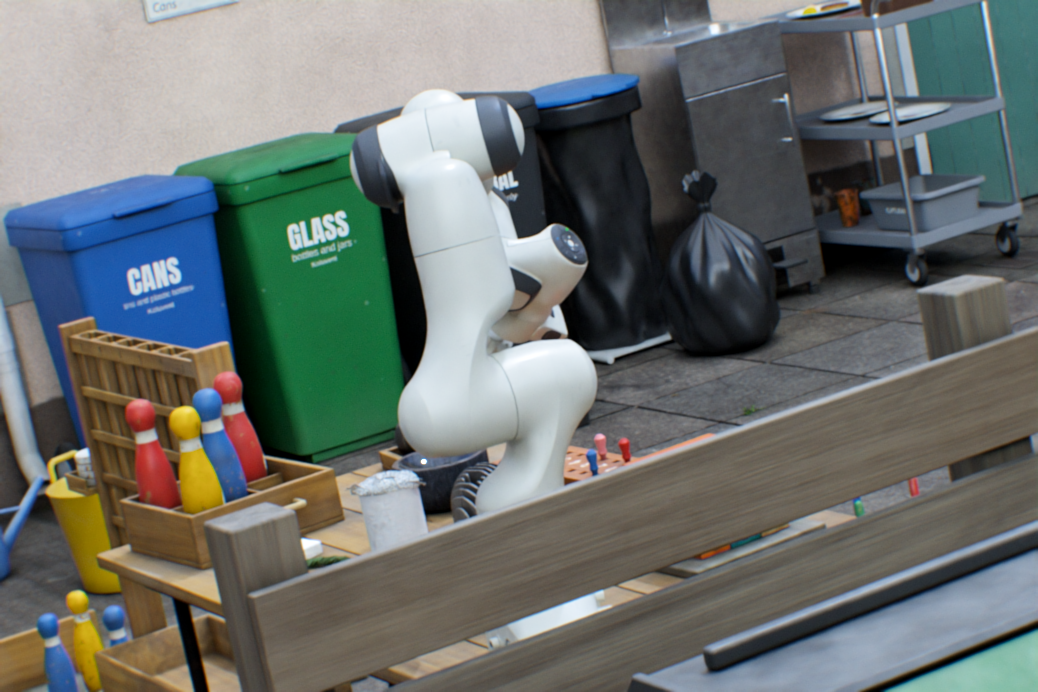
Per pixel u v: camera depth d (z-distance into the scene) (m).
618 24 9.313
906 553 3.052
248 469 4.603
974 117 9.081
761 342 8.664
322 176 8.224
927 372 3.048
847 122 9.417
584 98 8.776
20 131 8.398
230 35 8.695
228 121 8.713
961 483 3.083
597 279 8.940
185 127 8.647
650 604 2.901
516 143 3.572
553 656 2.850
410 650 2.772
